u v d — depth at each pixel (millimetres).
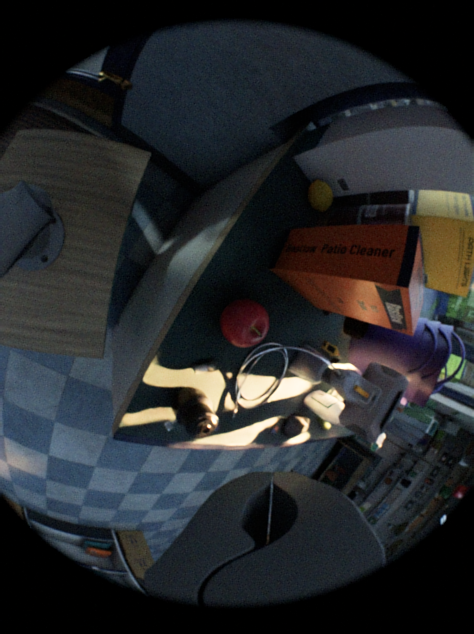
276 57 151
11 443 505
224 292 325
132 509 1039
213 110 334
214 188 604
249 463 1648
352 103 228
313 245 294
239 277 333
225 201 413
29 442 581
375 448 361
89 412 768
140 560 763
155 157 620
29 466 566
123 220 282
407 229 180
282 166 319
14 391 535
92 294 285
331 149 261
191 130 426
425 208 239
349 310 356
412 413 1581
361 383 360
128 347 429
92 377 751
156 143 532
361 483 2471
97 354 311
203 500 1465
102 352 315
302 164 331
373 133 184
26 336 231
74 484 751
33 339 239
